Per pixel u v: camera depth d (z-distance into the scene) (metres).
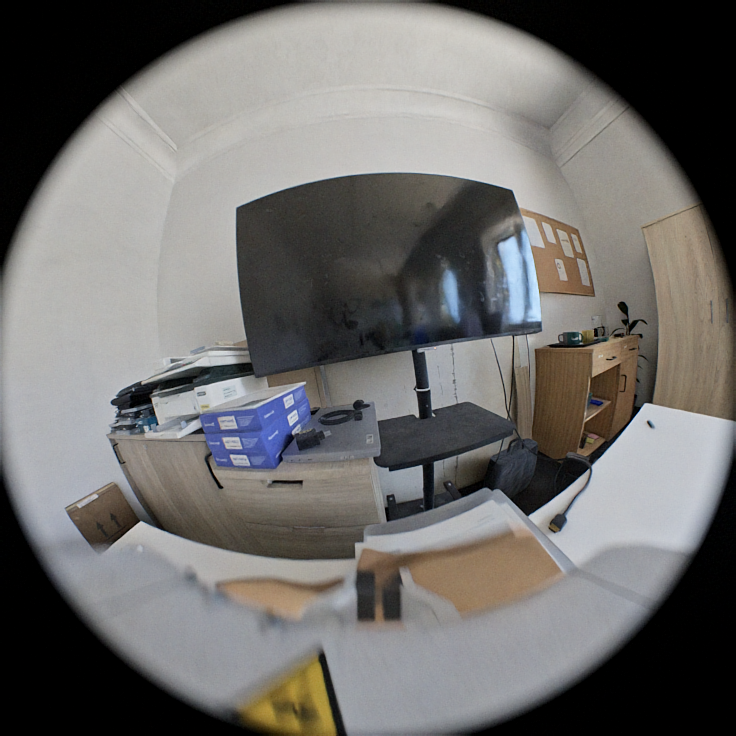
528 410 0.849
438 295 0.464
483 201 0.387
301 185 0.368
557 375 0.727
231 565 0.130
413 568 0.057
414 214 0.406
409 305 0.468
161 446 0.396
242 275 0.426
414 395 0.876
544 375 0.831
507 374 0.876
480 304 0.471
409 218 0.409
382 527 0.180
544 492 0.605
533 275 0.447
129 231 0.438
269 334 0.470
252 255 0.414
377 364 0.866
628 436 0.149
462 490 0.891
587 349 0.507
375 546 0.149
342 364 0.865
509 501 0.158
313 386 0.861
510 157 0.670
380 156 0.710
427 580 0.052
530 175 0.693
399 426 0.573
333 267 0.439
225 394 0.464
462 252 0.434
